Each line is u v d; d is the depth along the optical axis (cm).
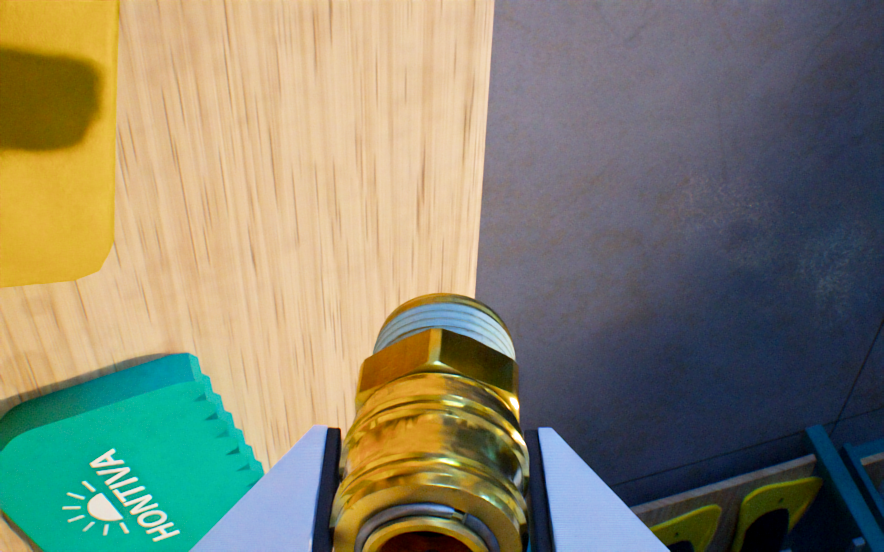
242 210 27.3
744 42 159.6
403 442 15.3
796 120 174.7
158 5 22.6
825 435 247.8
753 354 219.8
